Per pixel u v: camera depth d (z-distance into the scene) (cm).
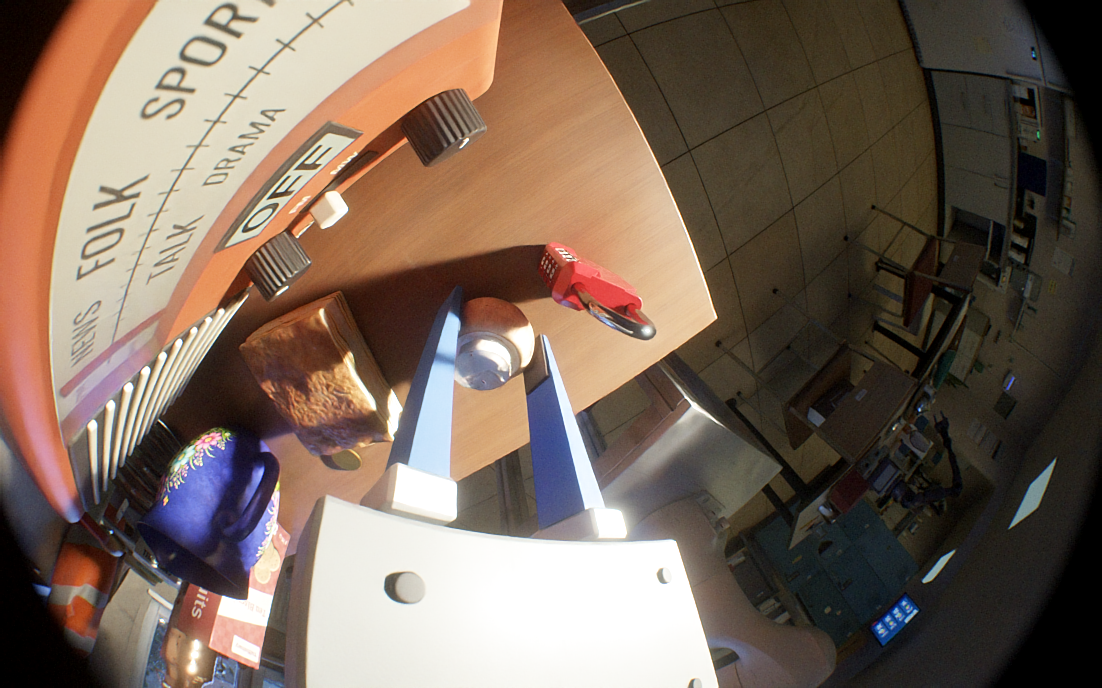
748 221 112.7
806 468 244.1
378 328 17.2
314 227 14.0
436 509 6.6
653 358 22.0
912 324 126.7
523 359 16.2
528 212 16.2
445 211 15.4
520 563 5.9
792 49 80.5
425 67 6.0
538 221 16.5
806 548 215.8
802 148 102.0
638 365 22.0
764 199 109.7
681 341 21.9
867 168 111.8
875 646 94.6
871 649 95.4
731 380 149.6
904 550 132.9
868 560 157.4
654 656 5.5
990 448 112.6
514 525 49.2
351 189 13.7
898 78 86.1
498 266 17.2
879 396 69.0
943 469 230.4
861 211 123.1
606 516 10.3
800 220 117.4
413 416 9.2
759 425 176.6
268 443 18.9
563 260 13.6
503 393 20.8
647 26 74.9
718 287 123.2
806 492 97.7
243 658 8.8
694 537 39.6
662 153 95.8
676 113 90.2
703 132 94.3
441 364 10.9
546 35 12.2
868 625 119.6
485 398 20.7
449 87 8.5
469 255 16.6
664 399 39.4
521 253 17.1
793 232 119.4
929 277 79.4
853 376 192.2
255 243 8.3
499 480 60.6
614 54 78.7
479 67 8.1
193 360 10.8
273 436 18.8
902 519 265.4
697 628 7.1
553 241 17.1
